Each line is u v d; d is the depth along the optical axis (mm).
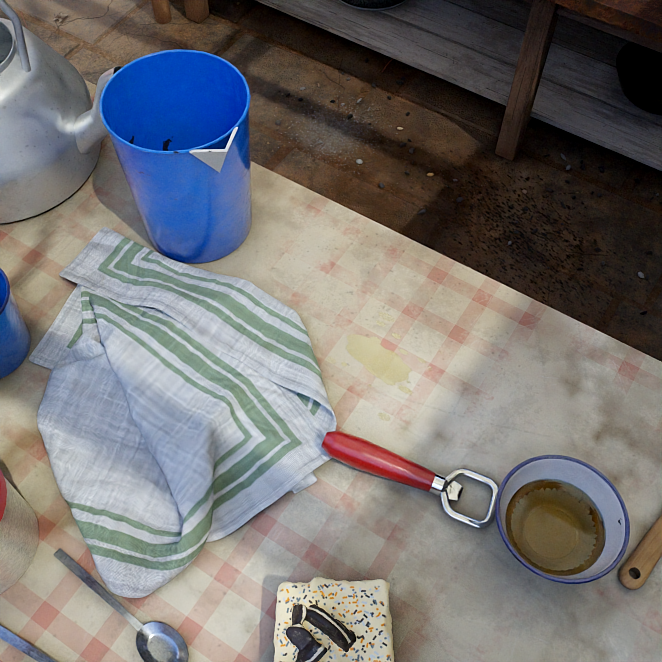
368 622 529
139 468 622
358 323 701
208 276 708
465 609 573
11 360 658
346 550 594
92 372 646
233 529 598
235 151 639
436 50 2053
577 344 692
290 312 689
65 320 698
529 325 702
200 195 651
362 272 731
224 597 575
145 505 604
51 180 735
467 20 2117
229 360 664
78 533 599
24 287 717
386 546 596
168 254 728
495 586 582
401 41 2070
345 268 733
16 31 658
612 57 2045
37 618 566
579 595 579
